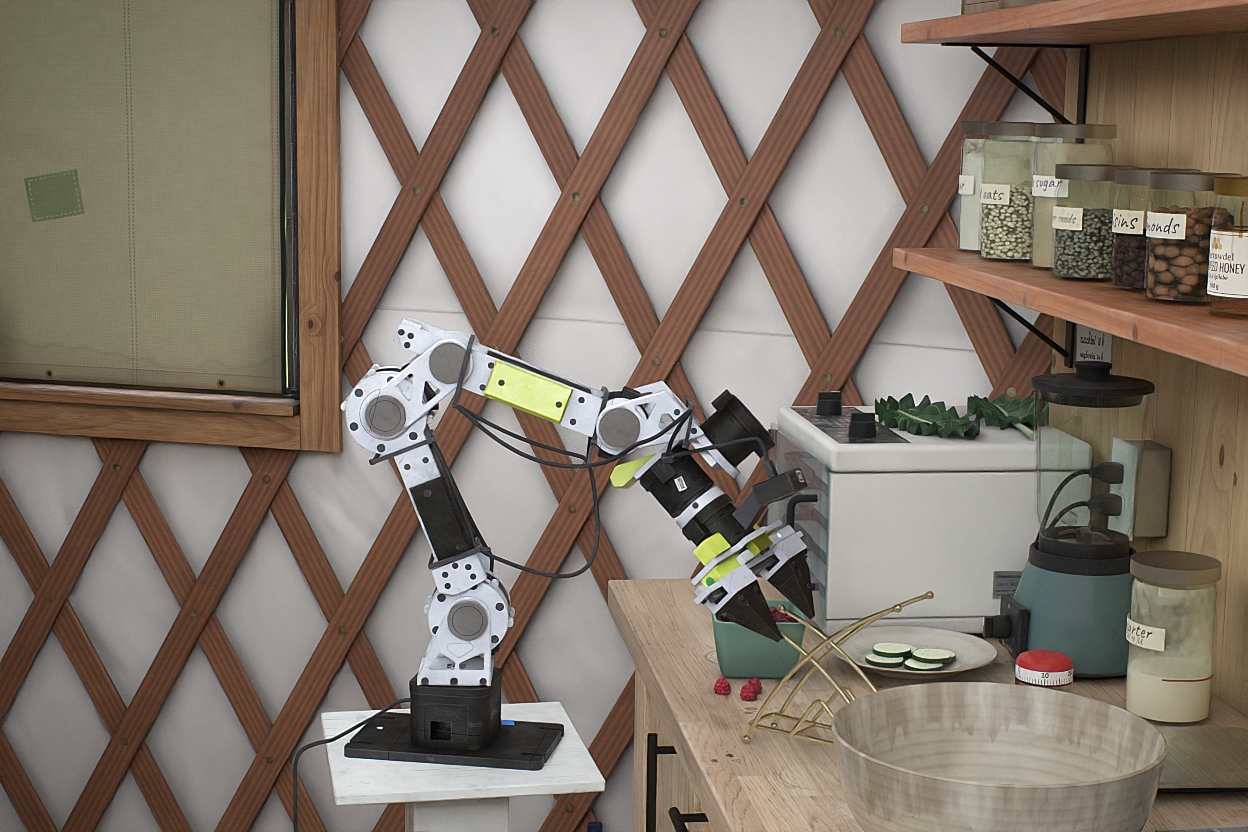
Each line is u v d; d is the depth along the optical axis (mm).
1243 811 1846
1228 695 2184
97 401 3547
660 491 2024
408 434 1997
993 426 2532
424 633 3498
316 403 3445
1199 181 1899
